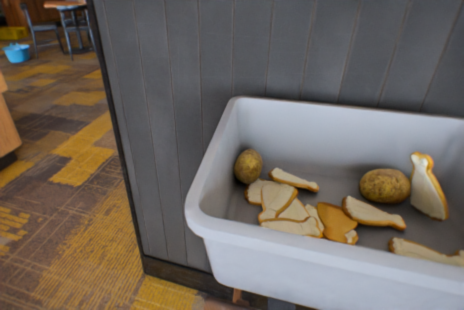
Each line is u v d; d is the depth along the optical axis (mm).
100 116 2622
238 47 647
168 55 711
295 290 330
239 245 278
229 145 498
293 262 296
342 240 402
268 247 268
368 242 438
